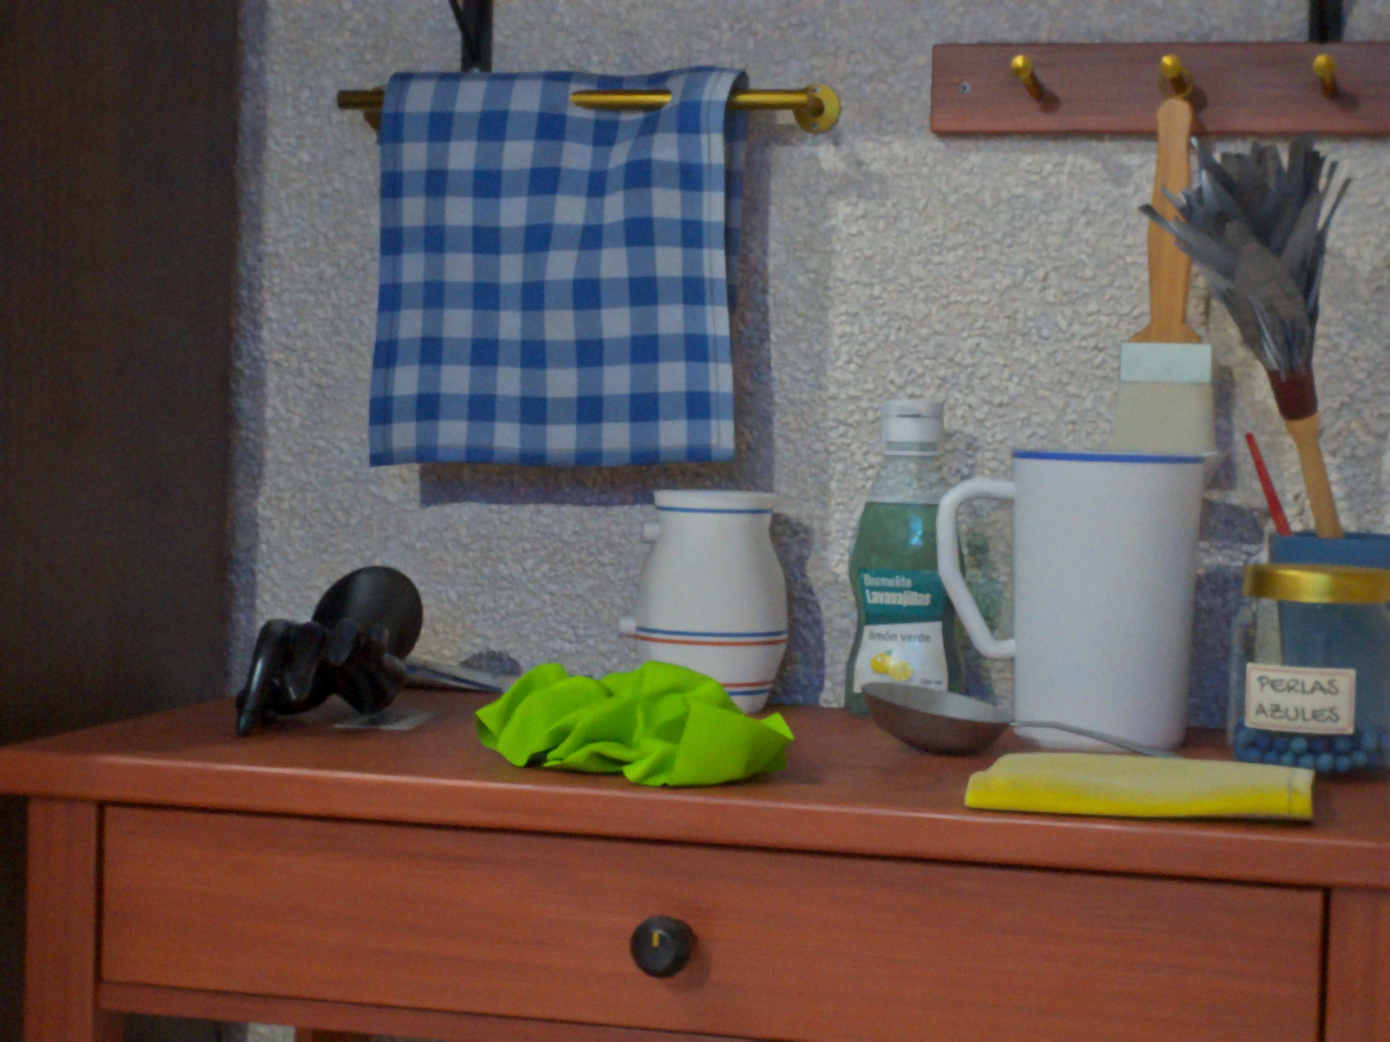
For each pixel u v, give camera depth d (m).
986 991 1.290
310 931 1.377
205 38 1.724
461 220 1.670
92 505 1.611
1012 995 1.287
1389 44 1.588
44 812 1.410
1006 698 1.672
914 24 1.673
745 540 1.621
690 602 1.609
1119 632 1.494
